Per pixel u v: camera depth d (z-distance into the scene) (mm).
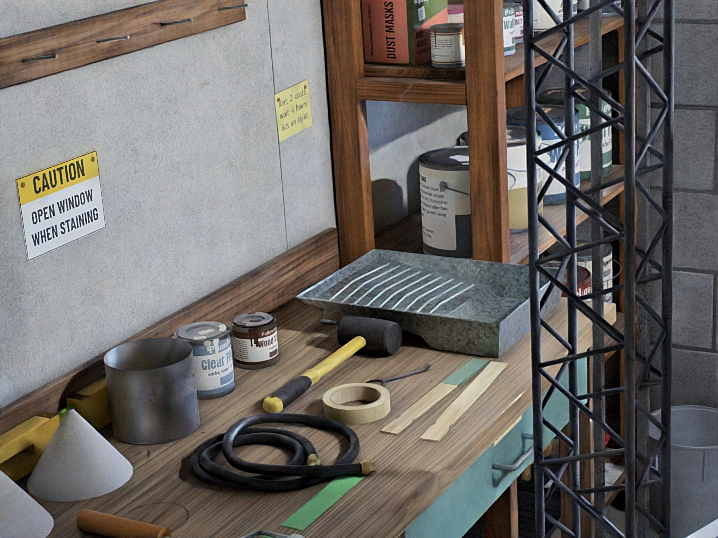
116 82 2164
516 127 2952
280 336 2461
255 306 2533
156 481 1950
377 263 2656
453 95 2584
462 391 2181
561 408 2418
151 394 2040
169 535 1771
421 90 2614
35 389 2072
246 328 2299
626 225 1189
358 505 1846
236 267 2507
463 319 2299
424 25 2683
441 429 2045
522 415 2260
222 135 2428
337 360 2268
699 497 3310
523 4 1216
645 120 1218
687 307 3445
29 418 2033
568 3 1247
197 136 2364
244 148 2491
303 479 1897
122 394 2050
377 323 2332
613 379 3606
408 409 2120
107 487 1928
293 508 1849
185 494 1907
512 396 2151
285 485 1889
